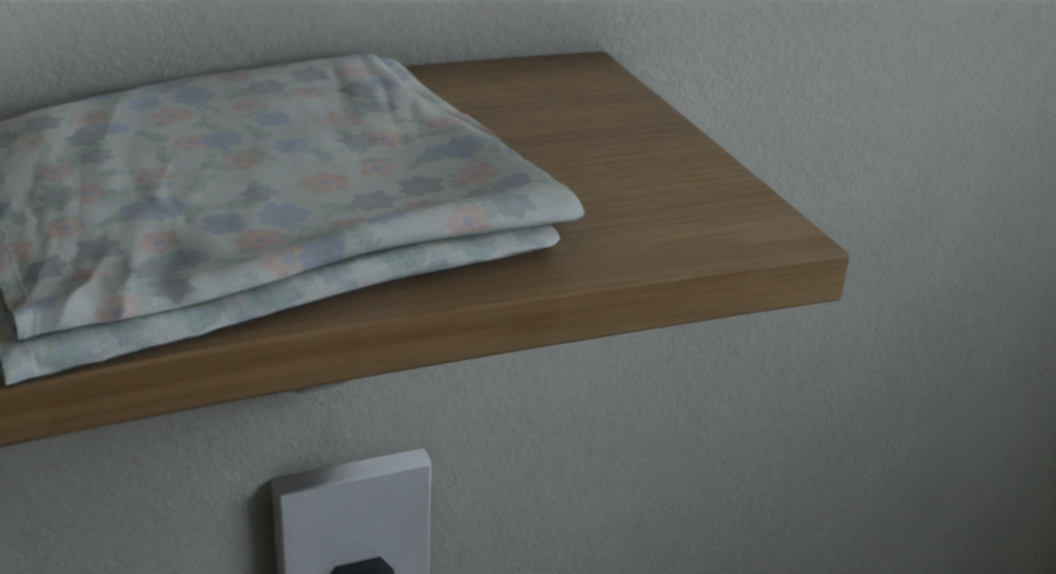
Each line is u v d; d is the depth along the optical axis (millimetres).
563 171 477
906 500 876
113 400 343
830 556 866
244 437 592
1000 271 803
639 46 593
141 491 575
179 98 460
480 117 504
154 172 411
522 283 409
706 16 602
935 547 921
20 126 427
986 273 797
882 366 794
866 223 725
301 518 619
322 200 412
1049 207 795
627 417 712
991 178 756
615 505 742
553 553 736
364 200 416
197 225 387
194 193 403
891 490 862
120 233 377
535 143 492
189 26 476
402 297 391
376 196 420
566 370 673
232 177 416
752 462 781
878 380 799
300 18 500
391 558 662
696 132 524
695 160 503
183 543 602
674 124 527
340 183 423
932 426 849
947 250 769
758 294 450
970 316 811
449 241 402
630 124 520
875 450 832
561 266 421
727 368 730
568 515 727
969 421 865
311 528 625
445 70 538
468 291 400
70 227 375
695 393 728
